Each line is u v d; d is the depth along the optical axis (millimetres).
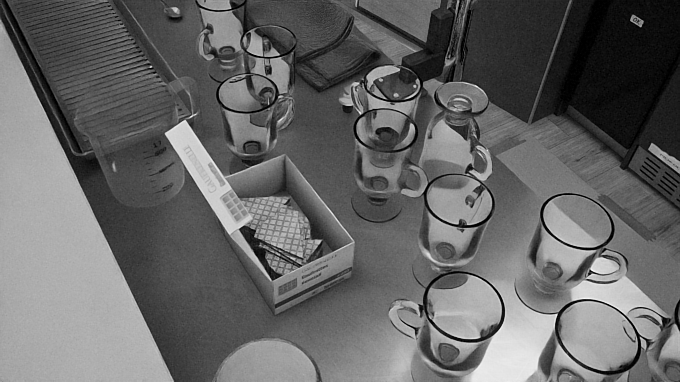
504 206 895
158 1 1204
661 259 2076
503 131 2461
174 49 1106
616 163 2369
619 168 2352
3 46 717
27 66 1059
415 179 923
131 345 479
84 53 1087
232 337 742
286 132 978
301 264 758
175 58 1089
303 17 1147
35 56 1046
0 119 637
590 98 2324
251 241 822
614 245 2107
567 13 2122
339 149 958
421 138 981
